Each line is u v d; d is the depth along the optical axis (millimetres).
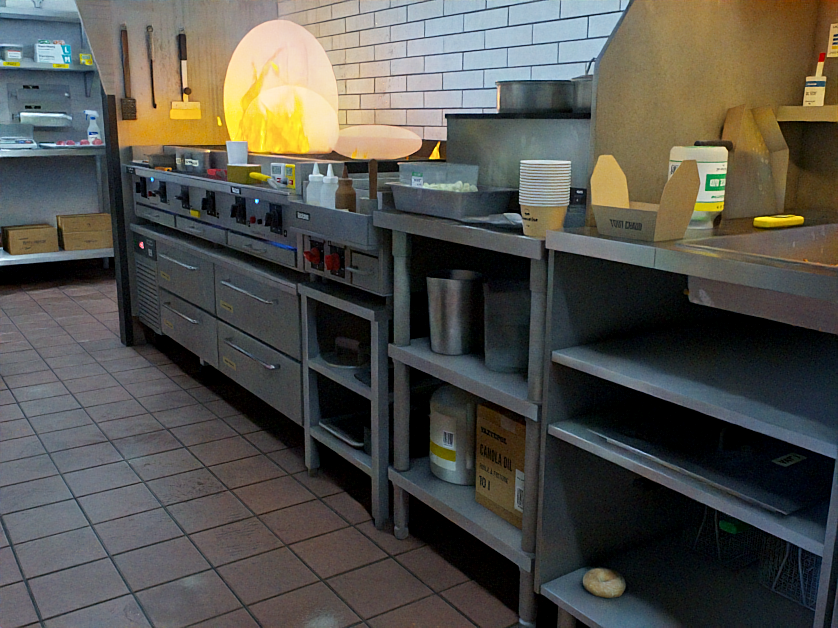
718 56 1666
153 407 3172
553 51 2564
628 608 1592
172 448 2778
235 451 2759
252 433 2918
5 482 2509
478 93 2892
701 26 1620
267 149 3555
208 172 3232
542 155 1803
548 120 1774
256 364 2805
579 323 1586
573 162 1728
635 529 1818
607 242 1386
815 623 1163
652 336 1668
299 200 2379
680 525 1915
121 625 1806
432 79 3105
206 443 2825
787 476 1317
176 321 3490
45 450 2763
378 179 2500
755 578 1701
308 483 2522
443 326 1966
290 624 1815
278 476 2569
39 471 2590
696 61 1631
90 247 5567
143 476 2560
